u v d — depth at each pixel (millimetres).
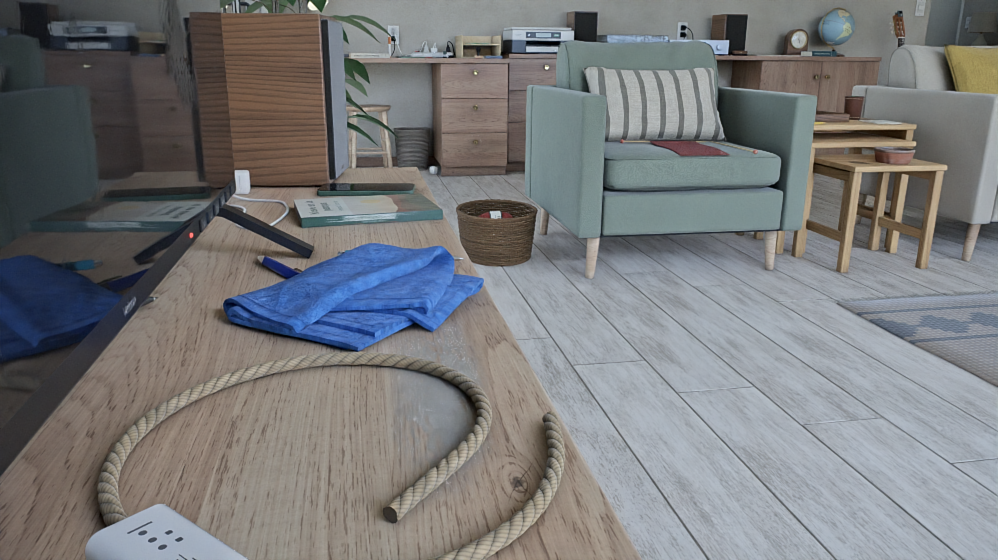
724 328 2280
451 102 4868
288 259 847
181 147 651
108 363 562
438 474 401
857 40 5866
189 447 443
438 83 4982
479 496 397
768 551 1255
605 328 2273
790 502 1394
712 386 1880
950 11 9051
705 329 2271
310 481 409
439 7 5249
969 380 1925
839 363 2026
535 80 5071
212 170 787
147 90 551
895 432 1655
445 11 5264
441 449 442
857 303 2495
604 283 2720
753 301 2532
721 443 1605
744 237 3422
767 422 1698
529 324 2302
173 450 440
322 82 1250
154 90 570
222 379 515
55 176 375
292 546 355
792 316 2389
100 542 260
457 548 355
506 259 2920
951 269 2932
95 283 425
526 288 2655
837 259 3064
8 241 321
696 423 1691
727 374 1952
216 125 821
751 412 1745
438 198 4286
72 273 392
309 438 455
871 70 5484
